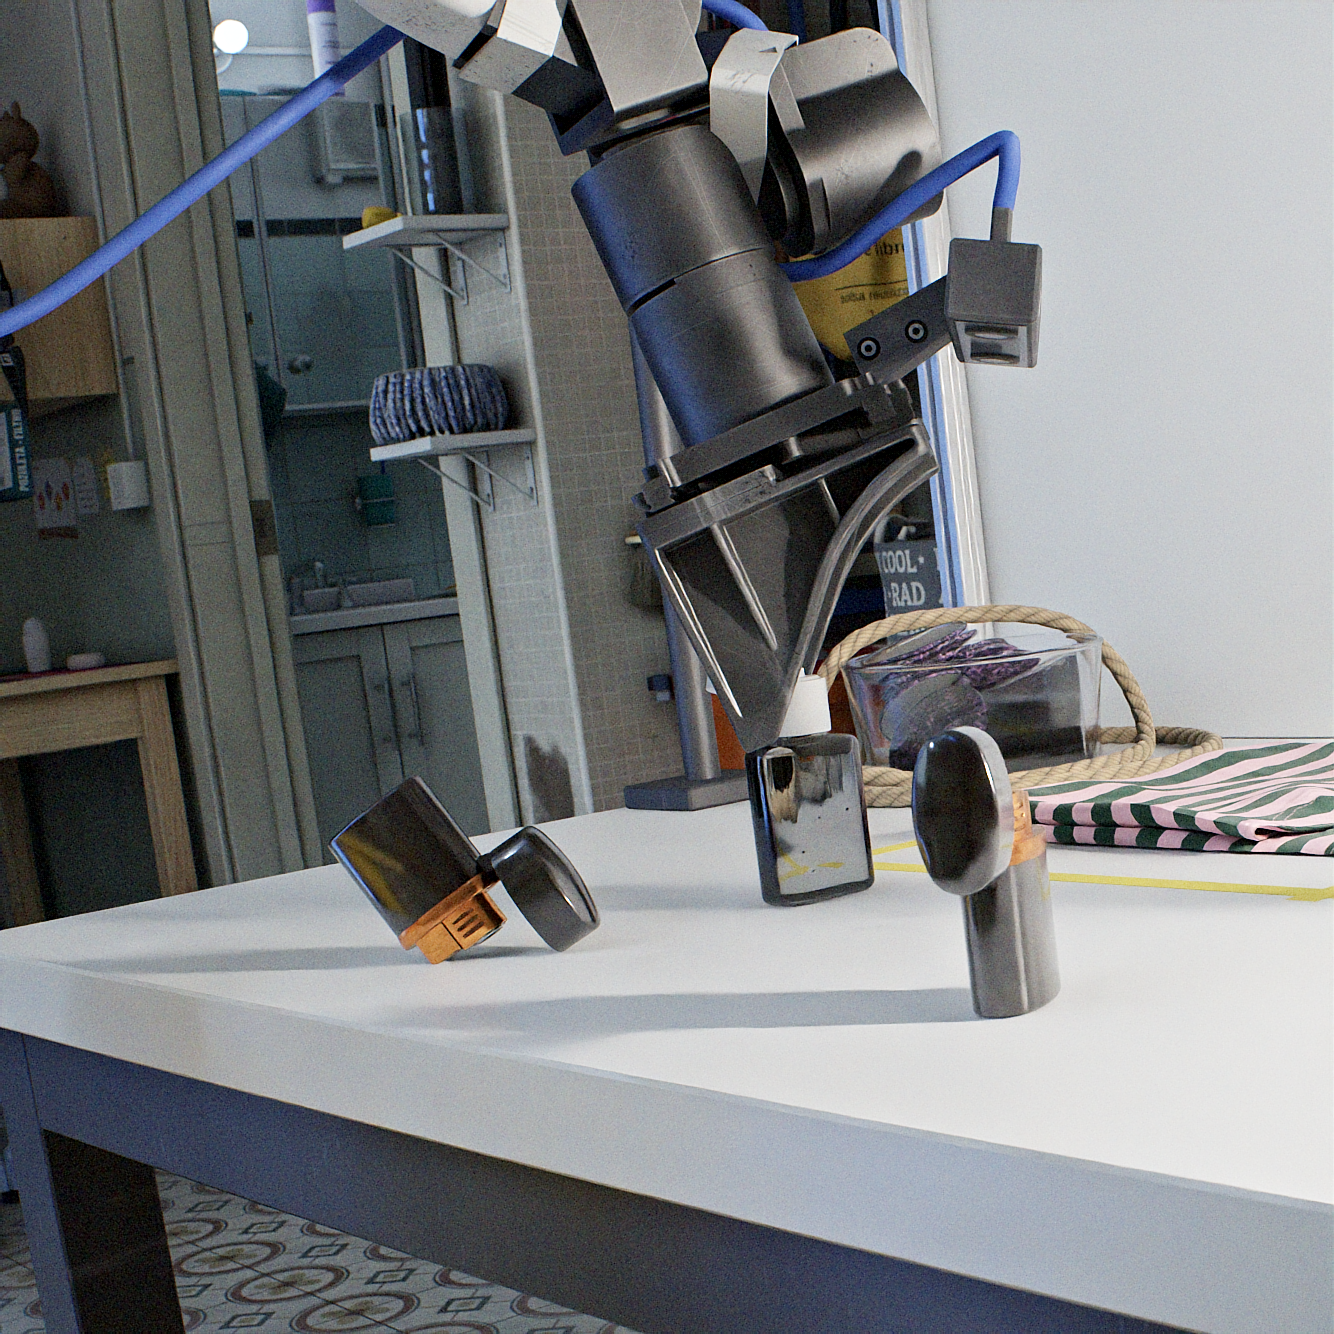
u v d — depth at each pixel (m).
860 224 0.836
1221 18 1.168
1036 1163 0.497
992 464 1.350
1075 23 1.238
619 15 0.770
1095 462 1.292
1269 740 1.231
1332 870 0.810
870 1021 0.643
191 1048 0.811
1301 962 0.663
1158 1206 0.473
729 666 0.816
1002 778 0.604
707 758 1.210
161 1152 0.879
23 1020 0.935
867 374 0.803
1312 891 0.772
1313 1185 0.454
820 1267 0.579
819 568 0.803
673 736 3.144
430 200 2.911
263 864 3.963
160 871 3.994
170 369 3.797
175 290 3.793
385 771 4.482
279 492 4.748
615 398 3.052
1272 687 1.233
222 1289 3.081
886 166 0.826
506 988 0.748
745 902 0.872
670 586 0.796
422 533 4.969
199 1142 0.849
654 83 0.777
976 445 1.356
